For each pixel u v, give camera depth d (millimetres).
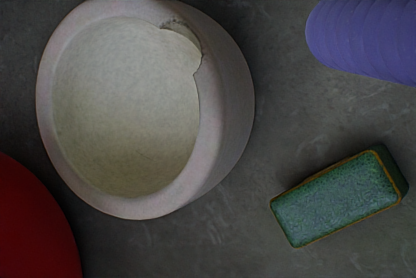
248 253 376
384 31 89
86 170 346
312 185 319
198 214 391
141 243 417
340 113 335
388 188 299
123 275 429
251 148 365
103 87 372
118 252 428
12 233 335
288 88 349
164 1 302
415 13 81
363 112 329
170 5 300
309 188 320
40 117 347
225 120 293
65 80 351
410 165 320
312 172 348
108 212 332
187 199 307
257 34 354
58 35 333
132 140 375
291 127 351
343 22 105
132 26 345
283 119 353
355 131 332
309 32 123
